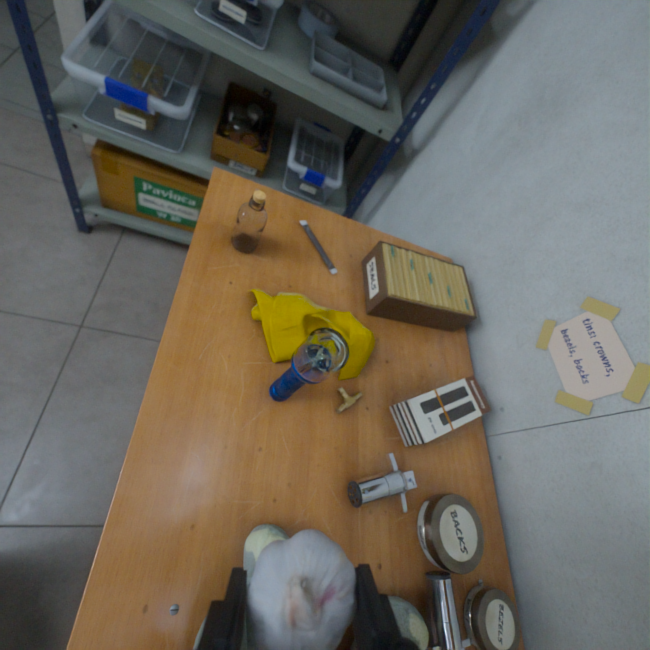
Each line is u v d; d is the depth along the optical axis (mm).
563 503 425
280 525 358
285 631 131
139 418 343
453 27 967
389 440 461
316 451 409
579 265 474
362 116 861
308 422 421
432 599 377
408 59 1076
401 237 970
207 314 423
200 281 438
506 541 481
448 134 864
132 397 1110
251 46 767
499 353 566
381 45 1045
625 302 412
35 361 1038
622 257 426
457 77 886
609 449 393
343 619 140
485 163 707
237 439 376
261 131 1138
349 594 146
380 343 528
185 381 378
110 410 1068
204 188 1137
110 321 1180
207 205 496
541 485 454
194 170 1019
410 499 437
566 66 572
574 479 419
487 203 674
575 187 507
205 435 363
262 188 561
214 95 1189
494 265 620
